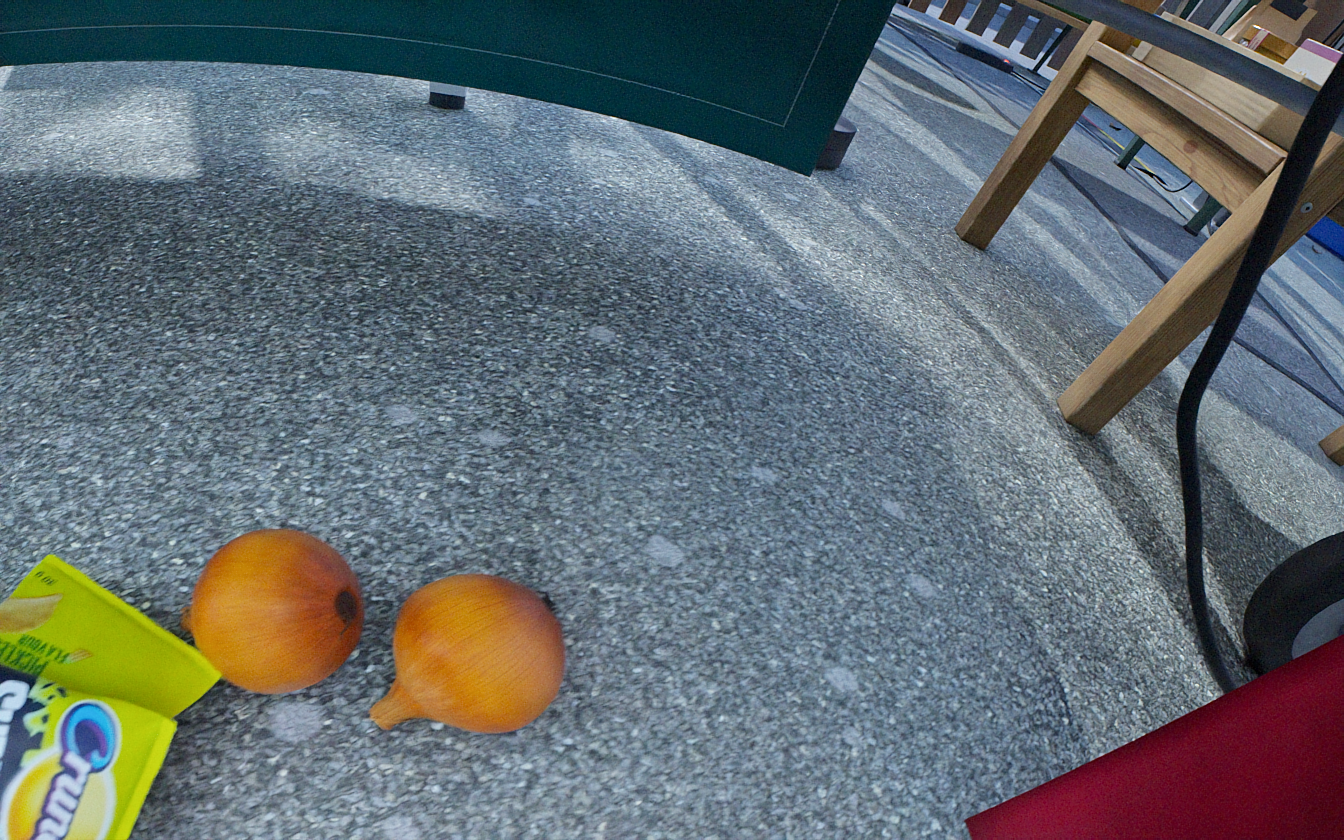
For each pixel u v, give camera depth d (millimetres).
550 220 540
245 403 438
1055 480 444
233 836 340
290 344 461
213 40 484
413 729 357
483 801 345
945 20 1538
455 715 318
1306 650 335
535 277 499
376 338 463
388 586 386
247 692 365
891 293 534
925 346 501
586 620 379
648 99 439
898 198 648
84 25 480
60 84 704
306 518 403
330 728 358
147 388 445
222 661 321
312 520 402
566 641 374
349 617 309
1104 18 113
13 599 336
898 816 340
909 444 444
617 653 372
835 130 596
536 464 419
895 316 517
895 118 830
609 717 359
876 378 473
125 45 498
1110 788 217
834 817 340
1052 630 386
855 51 328
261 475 415
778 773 348
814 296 516
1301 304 812
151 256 509
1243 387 573
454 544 396
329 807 345
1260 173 232
